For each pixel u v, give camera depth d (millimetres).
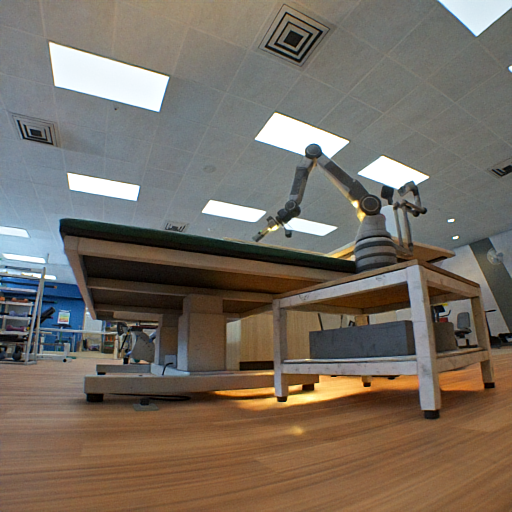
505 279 7122
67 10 2218
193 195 5441
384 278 829
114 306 2016
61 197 5253
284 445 542
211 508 301
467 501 279
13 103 3098
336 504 304
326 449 506
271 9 2342
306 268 1195
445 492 304
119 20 2352
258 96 3309
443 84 3057
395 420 682
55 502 291
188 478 384
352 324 3927
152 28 2453
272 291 1651
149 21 2388
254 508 302
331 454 477
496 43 2534
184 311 1499
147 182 4959
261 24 2476
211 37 2583
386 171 4763
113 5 2223
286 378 1095
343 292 933
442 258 2246
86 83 2952
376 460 431
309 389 1388
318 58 2825
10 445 462
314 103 3418
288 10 2335
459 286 942
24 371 2102
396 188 5266
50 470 375
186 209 5959
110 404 954
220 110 3501
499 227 7001
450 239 7801
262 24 2475
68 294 11779
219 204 5788
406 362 735
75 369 2747
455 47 2614
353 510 287
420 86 3108
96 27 2389
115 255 882
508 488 293
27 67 2686
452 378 1418
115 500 308
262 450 514
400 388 1245
